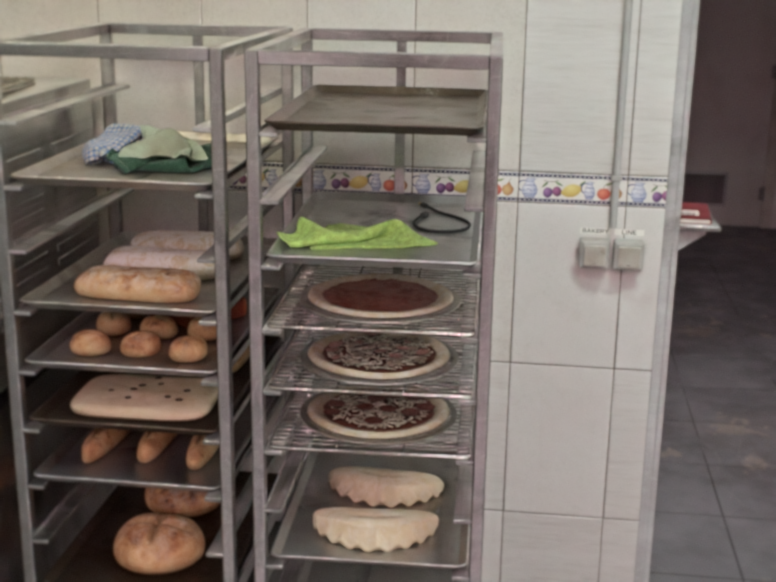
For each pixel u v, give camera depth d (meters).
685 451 4.375
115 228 2.837
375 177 2.802
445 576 2.769
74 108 2.697
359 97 2.562
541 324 2.851
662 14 2.612
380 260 2.135
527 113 2.712
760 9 7.582
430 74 2.717
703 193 7.978
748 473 4.198
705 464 4.268
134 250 2.517
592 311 2.825
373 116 2.275
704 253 7.271
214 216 2.165
